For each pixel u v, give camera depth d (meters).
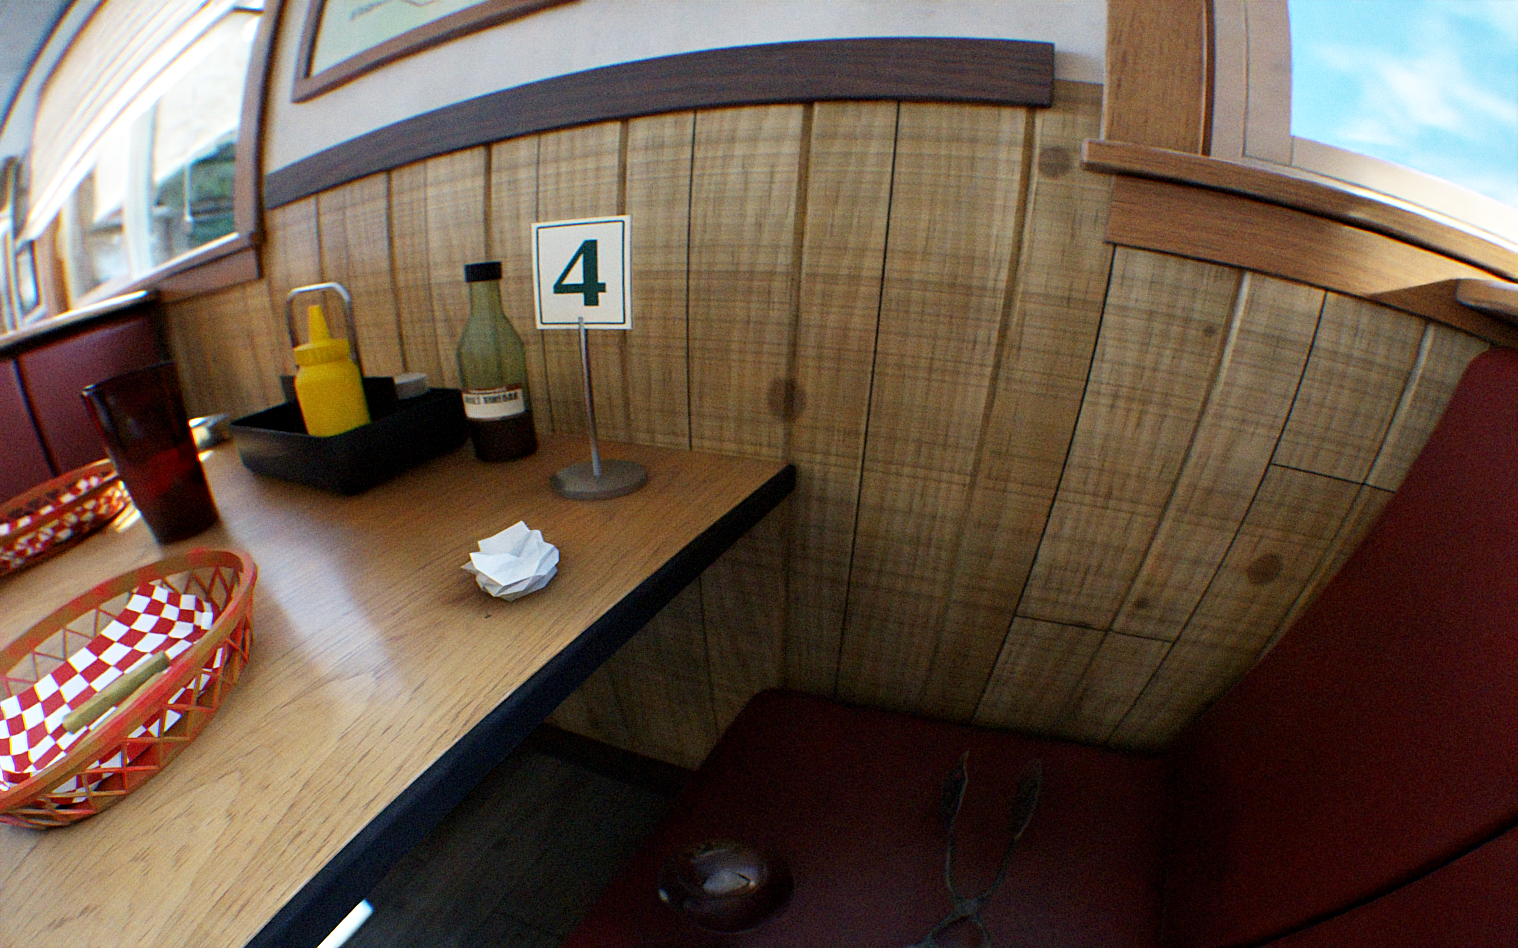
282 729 0.199
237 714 0.200
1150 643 0.504
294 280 0.537
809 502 0.521
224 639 0.197
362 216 0.460
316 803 0.169
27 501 0.304
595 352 0.491
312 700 0.218
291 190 0.442
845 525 0.525
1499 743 0.166
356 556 0.332
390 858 0.171
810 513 0.528
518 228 0.434
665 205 0.394
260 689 0.217
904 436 0.461
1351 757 0.270
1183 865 0.374
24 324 1.114
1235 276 0.316
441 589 0.307
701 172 0.371
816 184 0.359
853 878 0.420
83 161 0.432
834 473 0.498
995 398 0.425
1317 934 0.199
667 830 0.458
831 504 0.516
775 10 0.270
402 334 0.543
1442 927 0.129
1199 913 0.311
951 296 0.386
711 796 0.494
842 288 0.403
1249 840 0.318
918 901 0.400
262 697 0.213
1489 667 0.195
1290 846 0.274
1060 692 0.568
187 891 0.113
